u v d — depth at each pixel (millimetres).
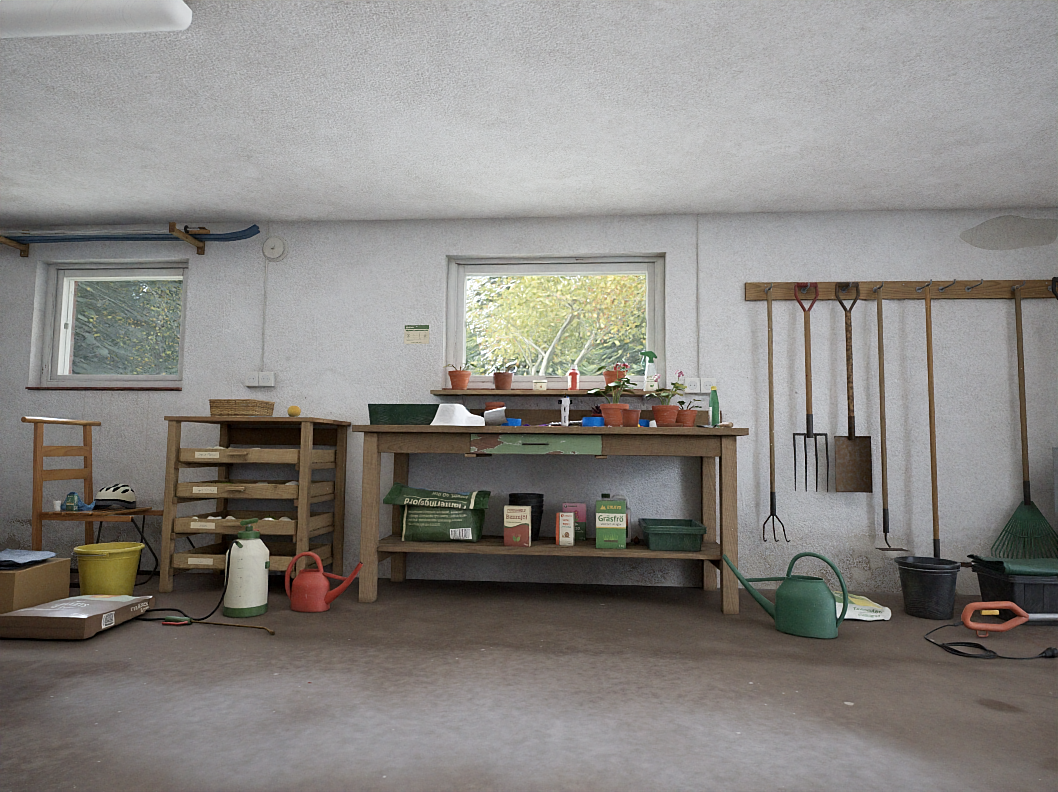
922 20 2114
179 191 3600
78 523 4016
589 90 2546
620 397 3805
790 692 2071
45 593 2912
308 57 2353
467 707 1920
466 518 3459
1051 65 2349
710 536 3611
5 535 4049
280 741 1683
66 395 4088
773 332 3762
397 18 2134
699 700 1995
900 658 2431
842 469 3593
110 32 2064
